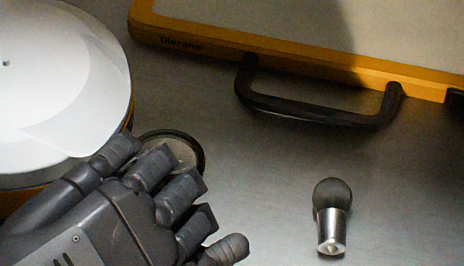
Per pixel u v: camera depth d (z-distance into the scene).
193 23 0.826
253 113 0.802
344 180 0.771
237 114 0.802
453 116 0.804
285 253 0.737
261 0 0.842
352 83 0.815
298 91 0.815
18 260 0.558
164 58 0.830
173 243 0.587
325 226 0.729
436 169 0.778
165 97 0.809
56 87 0.694
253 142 0.788
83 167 0.580
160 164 0.608
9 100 0.687
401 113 0.805
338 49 0.816
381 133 0.795
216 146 0.785
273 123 0.798
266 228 0.748
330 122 0.788
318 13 0.835
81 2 0.860
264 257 0.735
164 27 0.824
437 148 0.788
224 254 0.619
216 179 0.770
